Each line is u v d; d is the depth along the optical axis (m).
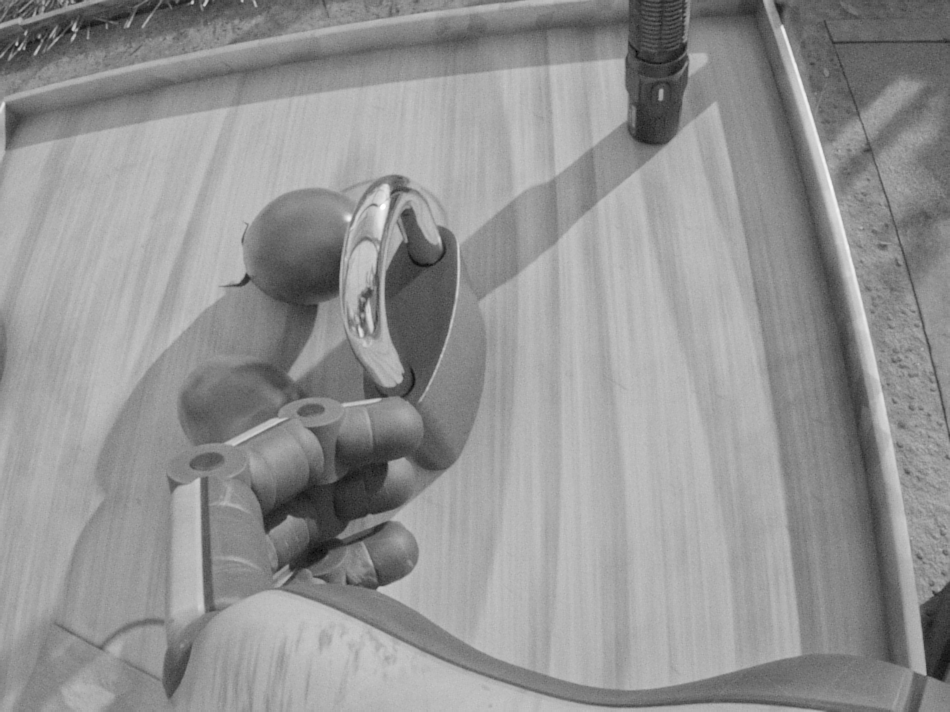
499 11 0.382
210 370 0.282
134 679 0.274
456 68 0.391
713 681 0.067
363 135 0.381
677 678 0.243
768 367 0.286
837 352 0.283
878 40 1.130
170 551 0.105
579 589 0.263
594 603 0.260
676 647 0.247
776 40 0.339
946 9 1.139
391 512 0.289
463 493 0.287
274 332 0.336
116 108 0.435
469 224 0.343
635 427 0.286
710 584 0.255
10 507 0.322
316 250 0.287
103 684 0.275
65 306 0.369
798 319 0.292
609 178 0.340
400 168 0.366
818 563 0.250
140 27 1.518
